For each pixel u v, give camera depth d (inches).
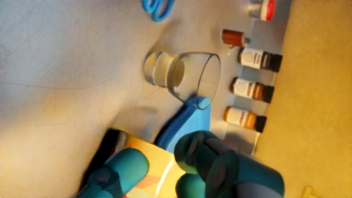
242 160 2.62
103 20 7.91
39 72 6.34
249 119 24.38
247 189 2.32
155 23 10.59
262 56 23.08
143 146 8.47
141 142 8.51
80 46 7.38
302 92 25.89
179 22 12.42
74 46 7.17
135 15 9.27
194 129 18.73
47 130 7.08
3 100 5.60
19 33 5.52
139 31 9.78
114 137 10.24
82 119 8.31
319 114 25.08
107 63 8.68
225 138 29.47
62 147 7.79
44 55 6.34
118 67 9.27
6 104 5.69
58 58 6.78
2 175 6.00
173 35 12.26
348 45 23.43
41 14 5.89
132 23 9.25
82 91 7.98
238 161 2.58
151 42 10.74
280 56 22.60
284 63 26.72
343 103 23.87
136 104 11.05
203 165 3.37
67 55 7.04
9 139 5.99
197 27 14.47
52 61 6.62
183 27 12.94
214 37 17.43
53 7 6.14
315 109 25.27
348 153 23.66
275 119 27.36
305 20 25.43
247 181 2.46
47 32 6.21
